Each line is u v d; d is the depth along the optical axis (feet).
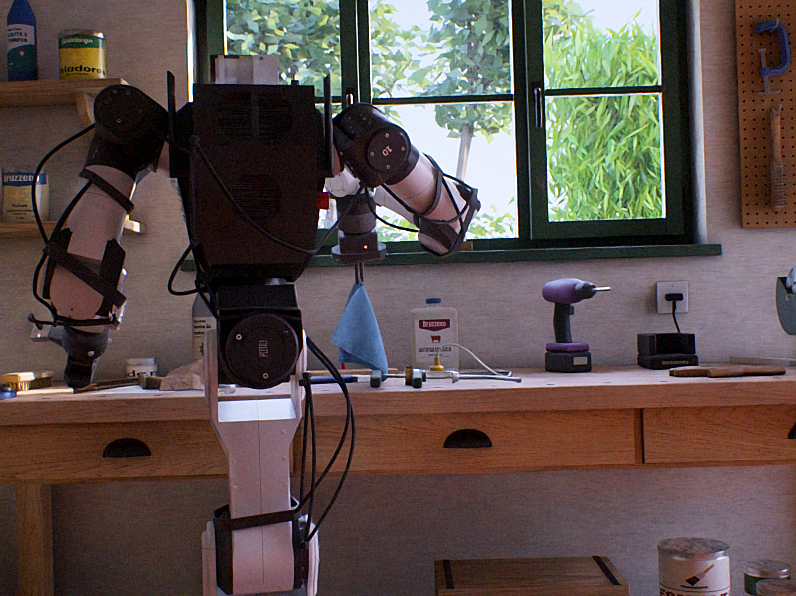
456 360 8.528
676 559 8.018
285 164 5.294
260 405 5.935
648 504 8.880
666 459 6.954
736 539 8.864
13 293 8.995
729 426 6.949
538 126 9.106
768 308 8.878
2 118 9.011
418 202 6.192
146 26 8.996
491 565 8.129
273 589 5.671
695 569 7.947
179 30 8.991
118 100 5.463
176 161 5.454
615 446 6.961
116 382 7.462
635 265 8.902
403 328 8.932
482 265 8.925
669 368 8.115
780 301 7.992
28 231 8.358
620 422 6.962
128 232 8.747
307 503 8.932
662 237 9.325
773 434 6.943
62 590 8.963
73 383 6.593
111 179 5.449
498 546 8.900
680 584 7.998
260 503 5.650
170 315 8.969
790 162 8.815
